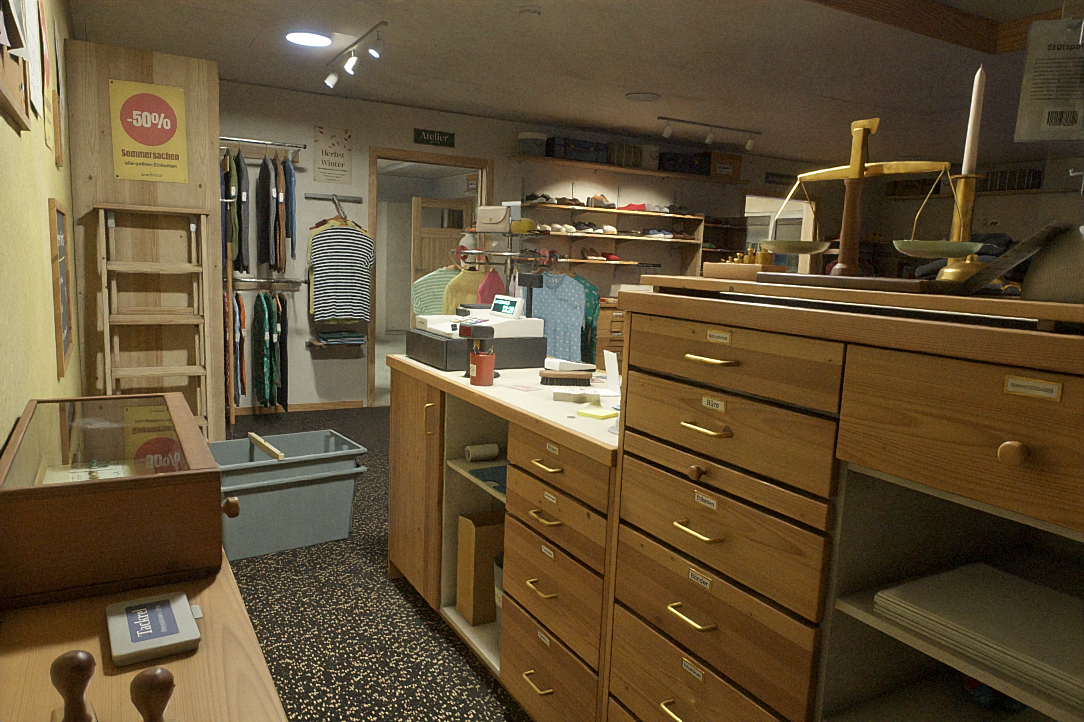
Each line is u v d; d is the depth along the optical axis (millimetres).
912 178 8636
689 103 5517
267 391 5295
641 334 1508
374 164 5967
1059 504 850
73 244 3236
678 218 7397
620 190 7145
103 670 664
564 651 1819
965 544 1309
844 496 1126
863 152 1106
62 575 781
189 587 830
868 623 1101
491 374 2287
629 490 1563
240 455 3431
